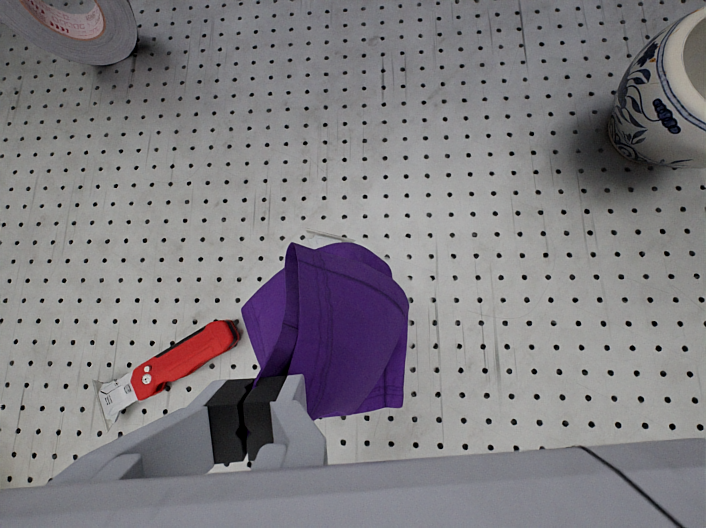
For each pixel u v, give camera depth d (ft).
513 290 0.917
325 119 1.072
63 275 1.043
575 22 1.063
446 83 1.060
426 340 0.911
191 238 1.030
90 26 1.089
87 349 0.989
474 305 0.918
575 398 0.852
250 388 0.266
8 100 1.198
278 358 0.317
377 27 1.123
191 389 0.940
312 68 1.114
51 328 1.012
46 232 1.078
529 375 0.871
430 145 1.023
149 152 1.104
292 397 0.235
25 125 1.169
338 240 0.946
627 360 0.858
